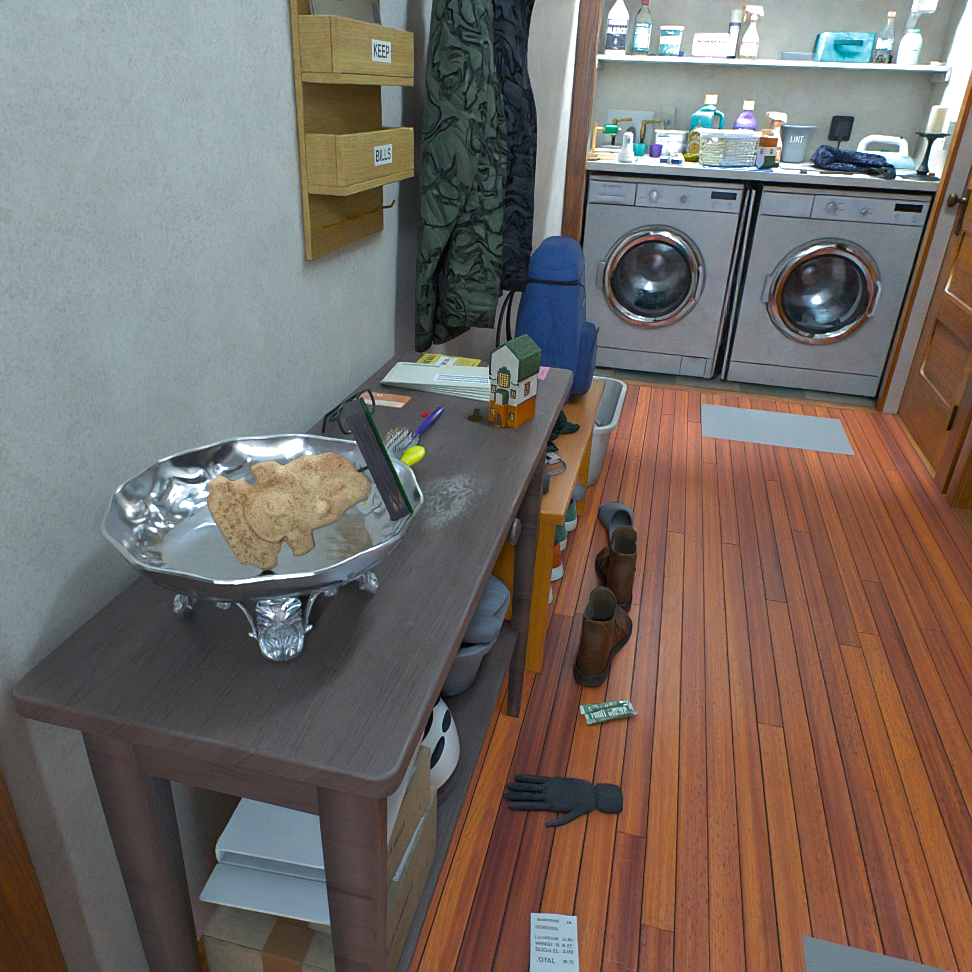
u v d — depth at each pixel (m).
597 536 2.484
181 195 0.814
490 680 1.506
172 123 0.783
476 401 1.278
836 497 2.793
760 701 1.832
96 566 0.766
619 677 1.889
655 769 1.635
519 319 2.098
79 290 0.692
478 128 1.335
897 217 3.366
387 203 1.390
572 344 2.091
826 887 1.405
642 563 2.351
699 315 3.748
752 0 3.769
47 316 0.660
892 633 2.087
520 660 1.678
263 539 0.676
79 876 0.809
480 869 1.411
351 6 1.092
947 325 3.095
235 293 0.942
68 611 0.736
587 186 4.286
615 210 3.633
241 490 0.661
